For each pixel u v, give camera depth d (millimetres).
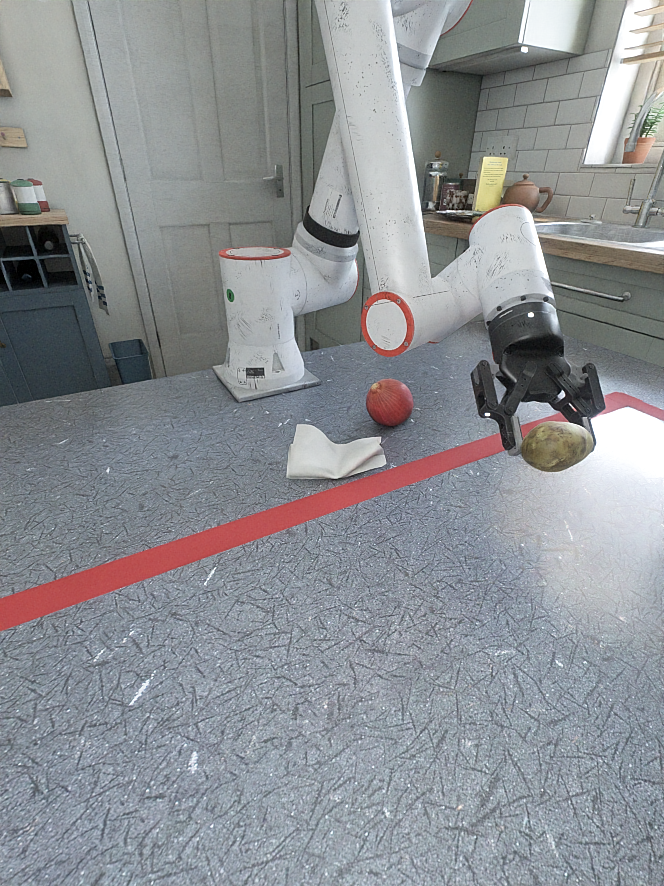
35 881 242
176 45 1896
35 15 1657
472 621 385
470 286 558
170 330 2440
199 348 2568
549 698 330
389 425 662
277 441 636
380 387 629
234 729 309
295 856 252
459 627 380
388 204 489
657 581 426
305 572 430
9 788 278
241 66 2040
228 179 2238
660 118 1496
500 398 766
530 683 339
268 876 245
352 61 448
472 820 267
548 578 427
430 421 693
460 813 270
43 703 322
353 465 549
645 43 1526
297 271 729
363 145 474
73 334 1872
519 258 500
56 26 1696
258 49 2046
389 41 448
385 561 443
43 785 280
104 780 282
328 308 2495
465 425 683
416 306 518
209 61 1972
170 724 311
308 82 2089
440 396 770
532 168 1820
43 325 1804
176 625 379
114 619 383
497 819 268
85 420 682
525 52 1485
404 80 570
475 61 1626
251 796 276
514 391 458
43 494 527
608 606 401
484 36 1518
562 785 283
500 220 525
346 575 427
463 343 1010
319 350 959
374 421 691
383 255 510
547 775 288
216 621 382
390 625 381
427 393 780
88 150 1913
